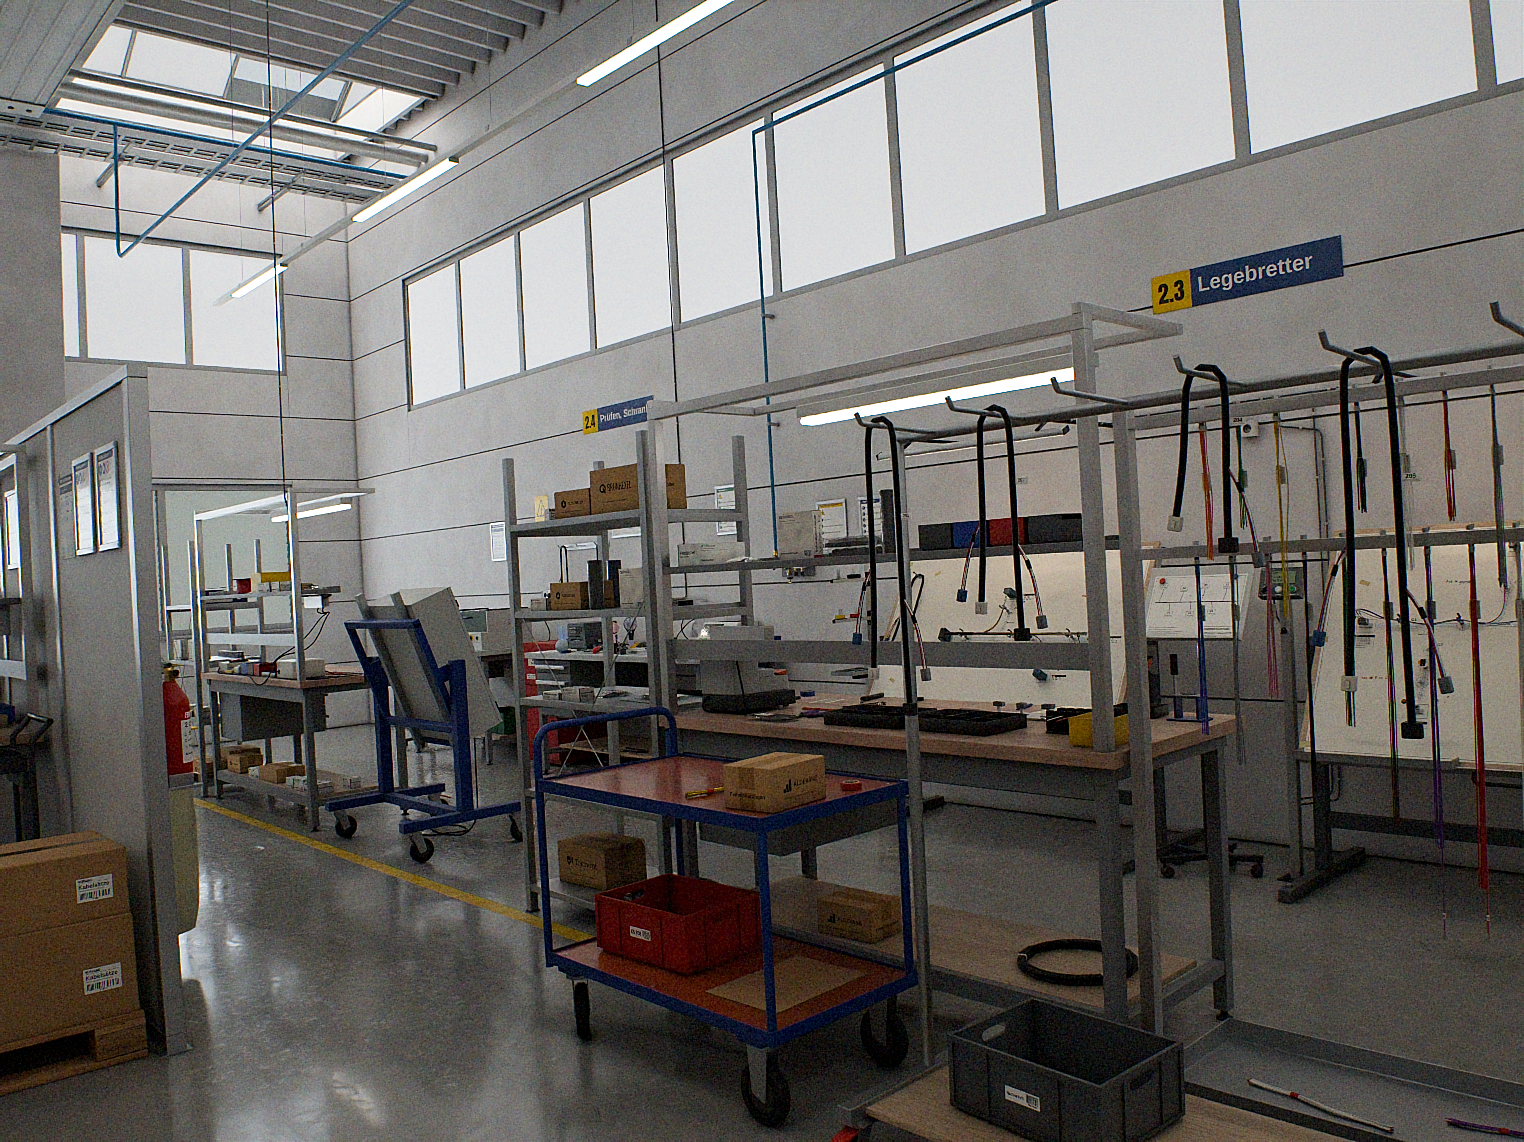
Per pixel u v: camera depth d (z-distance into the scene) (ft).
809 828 12.916
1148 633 16.166
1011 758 10.031
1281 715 17.049
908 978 10.192
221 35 30.104
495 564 33.274
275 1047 11.408
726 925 10.911
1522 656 7.800
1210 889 10.912
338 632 39.140
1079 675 17.319
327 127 32.713
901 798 10.252
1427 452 15.442
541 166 30.853
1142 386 18.502
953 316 21.179
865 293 22.706
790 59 23.948
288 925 15.712
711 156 26.104
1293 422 16.763
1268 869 15.882
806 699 14.456
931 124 21.564
